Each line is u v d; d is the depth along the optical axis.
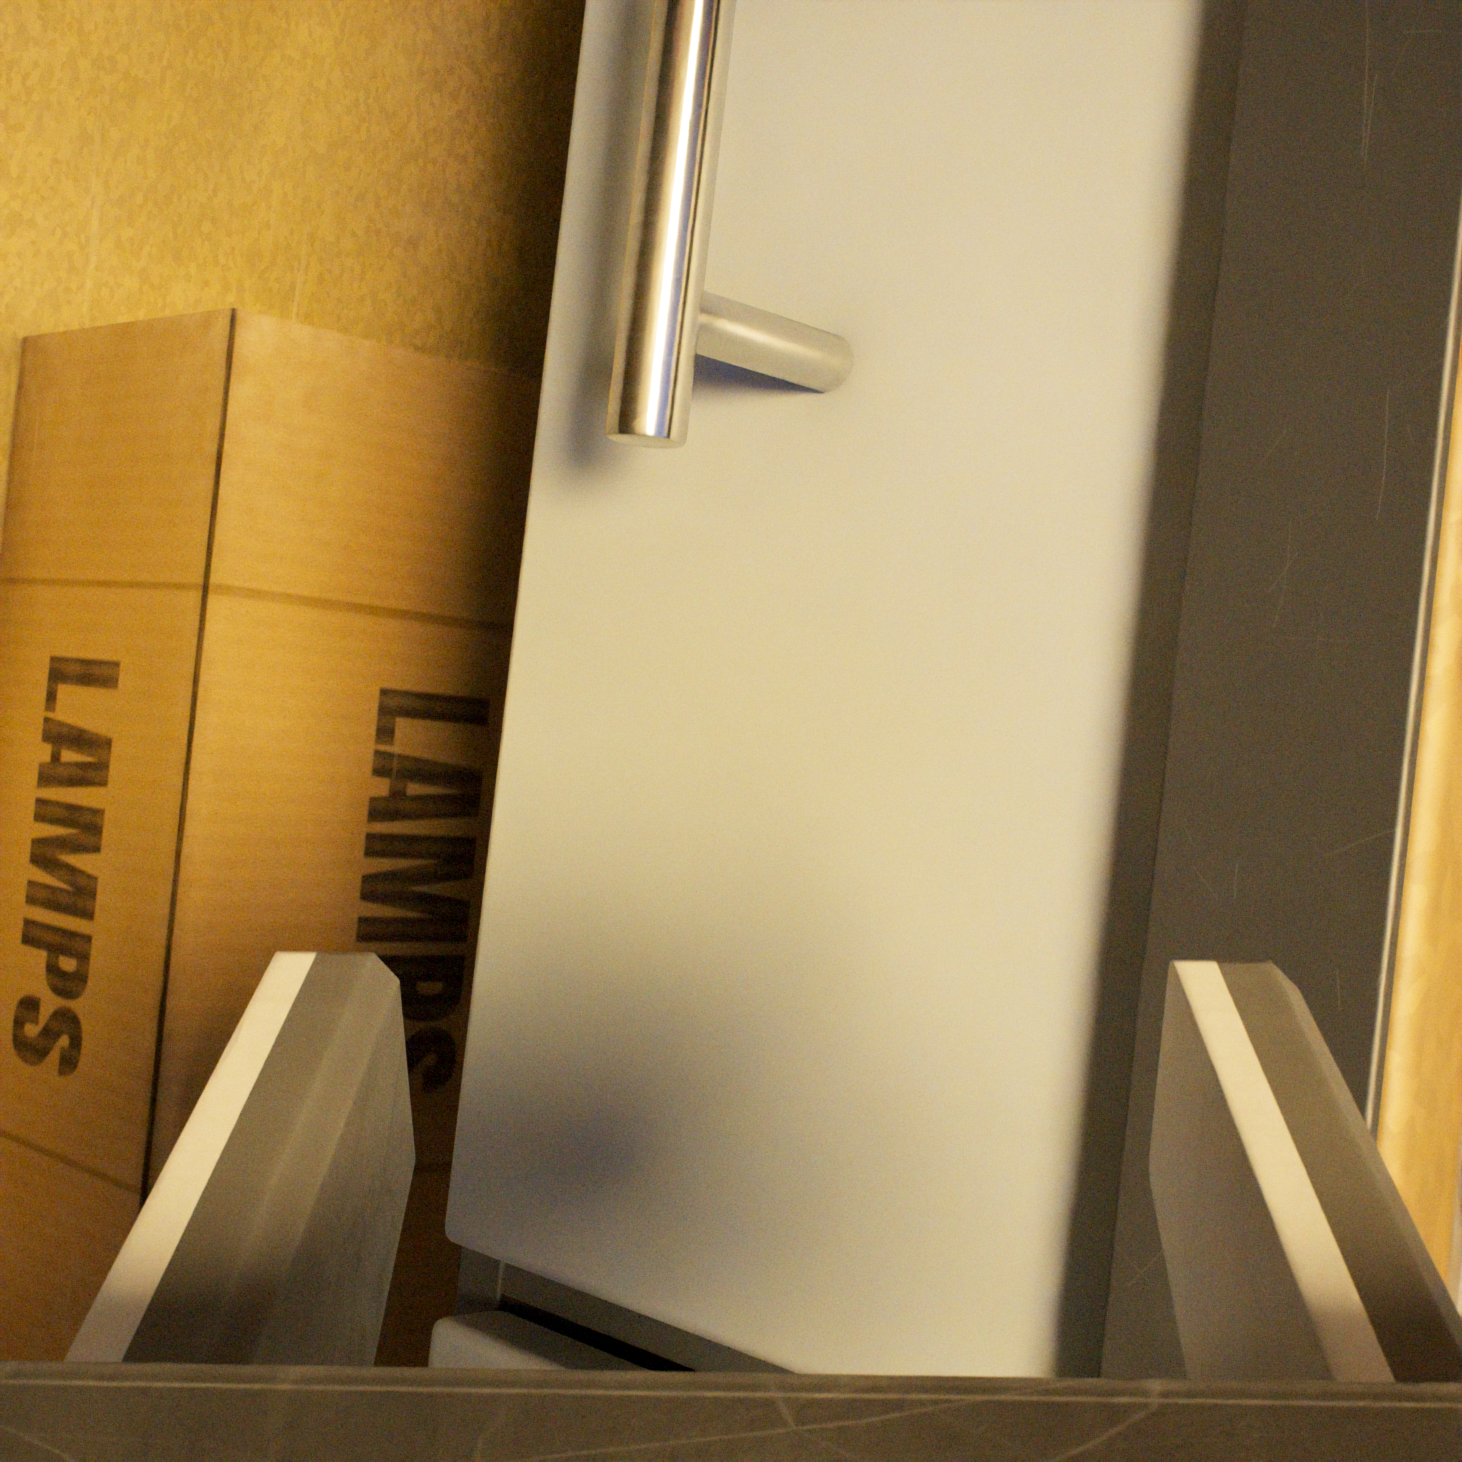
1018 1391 0.092
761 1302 0.333
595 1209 0.362
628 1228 0.356
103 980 0.751
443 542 0.796
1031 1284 0.298
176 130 0.879
